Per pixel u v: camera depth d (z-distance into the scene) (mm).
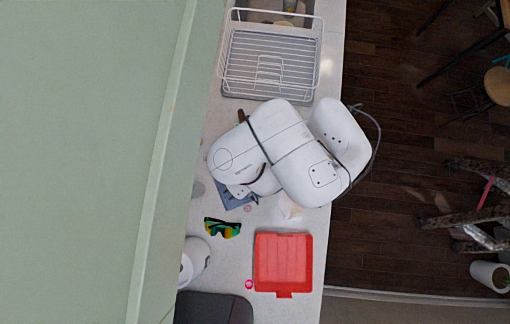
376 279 1474
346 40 1692
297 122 237
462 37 1704
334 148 387
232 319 477
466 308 1315
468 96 1638
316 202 234
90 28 65
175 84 121
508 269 1301
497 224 1516
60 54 57
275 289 572
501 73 1176
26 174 52
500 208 1000
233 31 677
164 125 118
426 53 1682
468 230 1229
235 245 624
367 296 1379
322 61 692
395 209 1532
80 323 75
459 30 1712
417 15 1726
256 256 581
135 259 109
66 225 67
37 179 56
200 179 647
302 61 668
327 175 228
